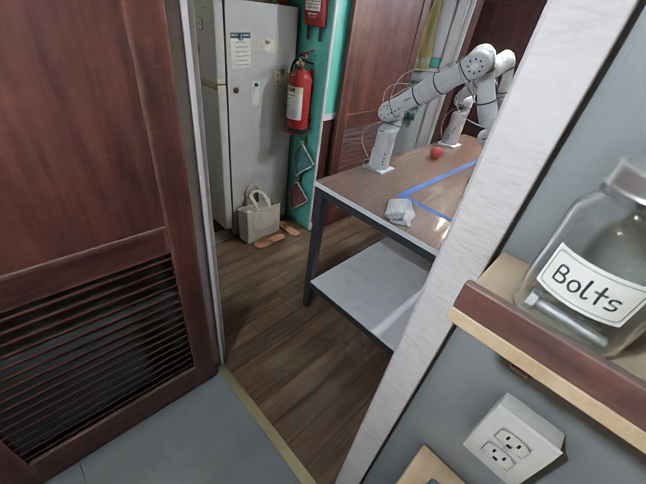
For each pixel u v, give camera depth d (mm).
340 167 2396
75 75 626
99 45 627
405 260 2028
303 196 2446
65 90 628
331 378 1570
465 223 354
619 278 197
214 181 2209
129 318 1163
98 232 814
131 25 638
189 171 936
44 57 584
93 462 1193
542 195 301
